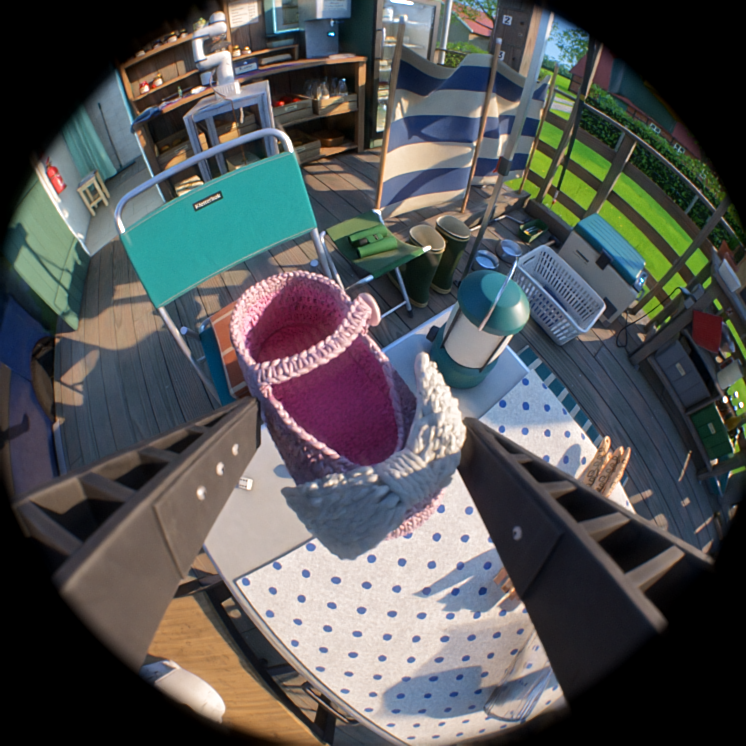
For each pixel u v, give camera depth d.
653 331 1.266
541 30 0.313
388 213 1.273
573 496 0.051
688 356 0.920
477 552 0.345
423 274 1.174
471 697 0.221
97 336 1.261
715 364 0.794
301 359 0.085
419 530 0.361
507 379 0.467
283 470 0.393
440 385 0.085
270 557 0.336
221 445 0.061
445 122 1.012
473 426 0.087
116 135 2.012
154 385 1.157
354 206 1.715
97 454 0.973
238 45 1.050
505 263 1.553
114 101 1.546
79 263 1.385
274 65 1.233
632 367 1.296
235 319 0.096
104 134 1.841
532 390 0.450
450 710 0.209
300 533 0.356
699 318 0.768
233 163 1.677
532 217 1.796
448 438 0.076
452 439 0.076
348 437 0.115
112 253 1.585
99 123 1.636
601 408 1.185
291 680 0.636
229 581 0.312
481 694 0.223
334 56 1.231
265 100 0.909
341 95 1.555
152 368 1.193
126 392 1.129
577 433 0.420
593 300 1.247
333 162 2.000
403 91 0.789
